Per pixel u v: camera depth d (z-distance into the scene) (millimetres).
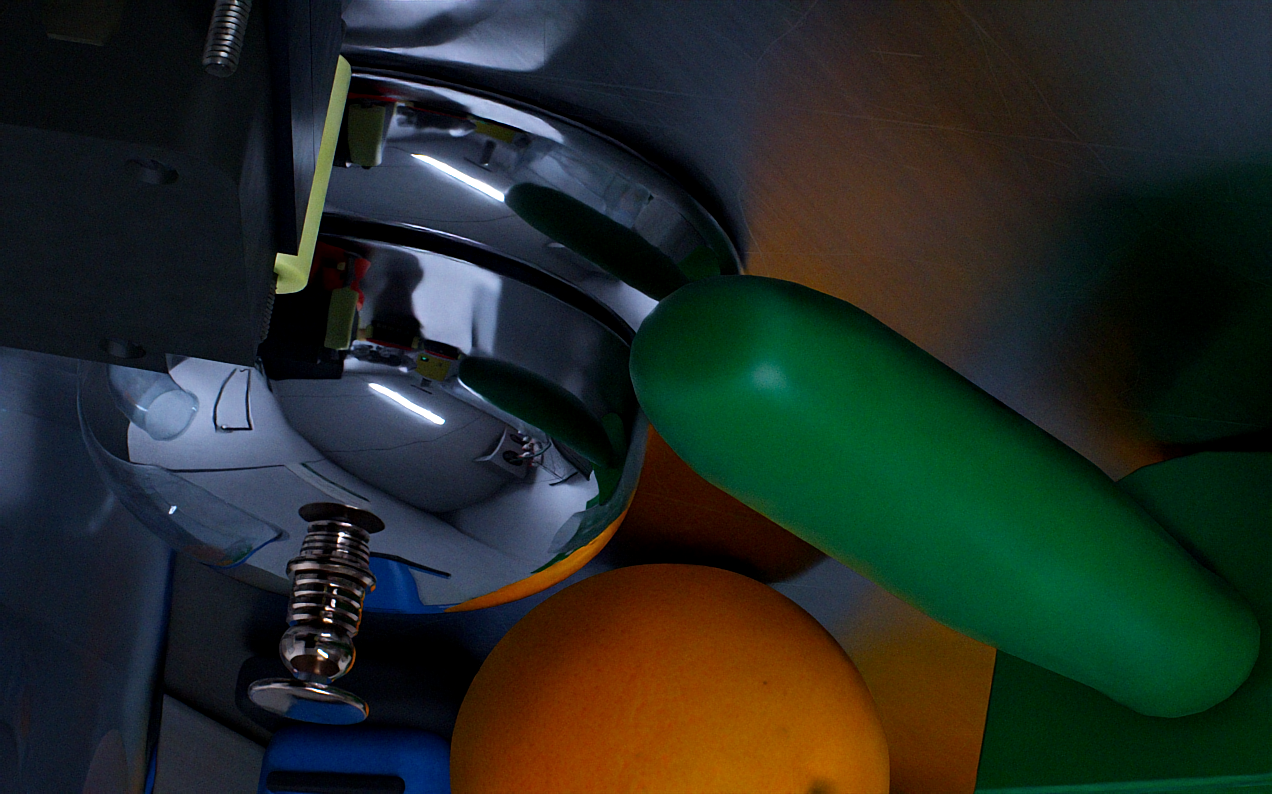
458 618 492
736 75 303
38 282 253
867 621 463
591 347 322
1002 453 304
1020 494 307
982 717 504
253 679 525
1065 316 347
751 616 423
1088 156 308
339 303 309
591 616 425
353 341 308
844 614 462
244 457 314
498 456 315
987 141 309
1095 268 333
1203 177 309
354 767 513
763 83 304
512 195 313
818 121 310
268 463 313
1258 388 358
